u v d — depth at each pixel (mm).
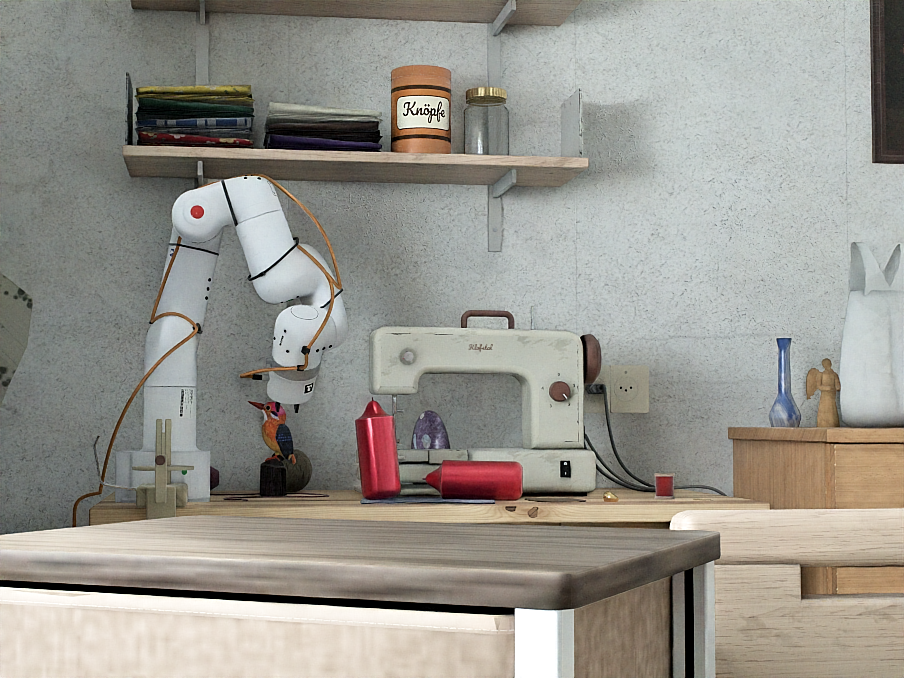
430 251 2737
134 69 2675
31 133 2642
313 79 2723
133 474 2242
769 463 2597
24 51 2648
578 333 2770
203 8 2582
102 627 827
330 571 768
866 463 2347
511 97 2776
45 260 2633
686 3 2838
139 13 2682
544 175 2643
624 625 899
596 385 2723
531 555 816
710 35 2842
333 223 2713
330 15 2716
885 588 2340
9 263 2623
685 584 1002
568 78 2795
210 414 2660
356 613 764
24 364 2617
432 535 957
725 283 2818
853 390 2620
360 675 761
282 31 2719
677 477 2783
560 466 2414
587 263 2780
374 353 2431
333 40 2732
